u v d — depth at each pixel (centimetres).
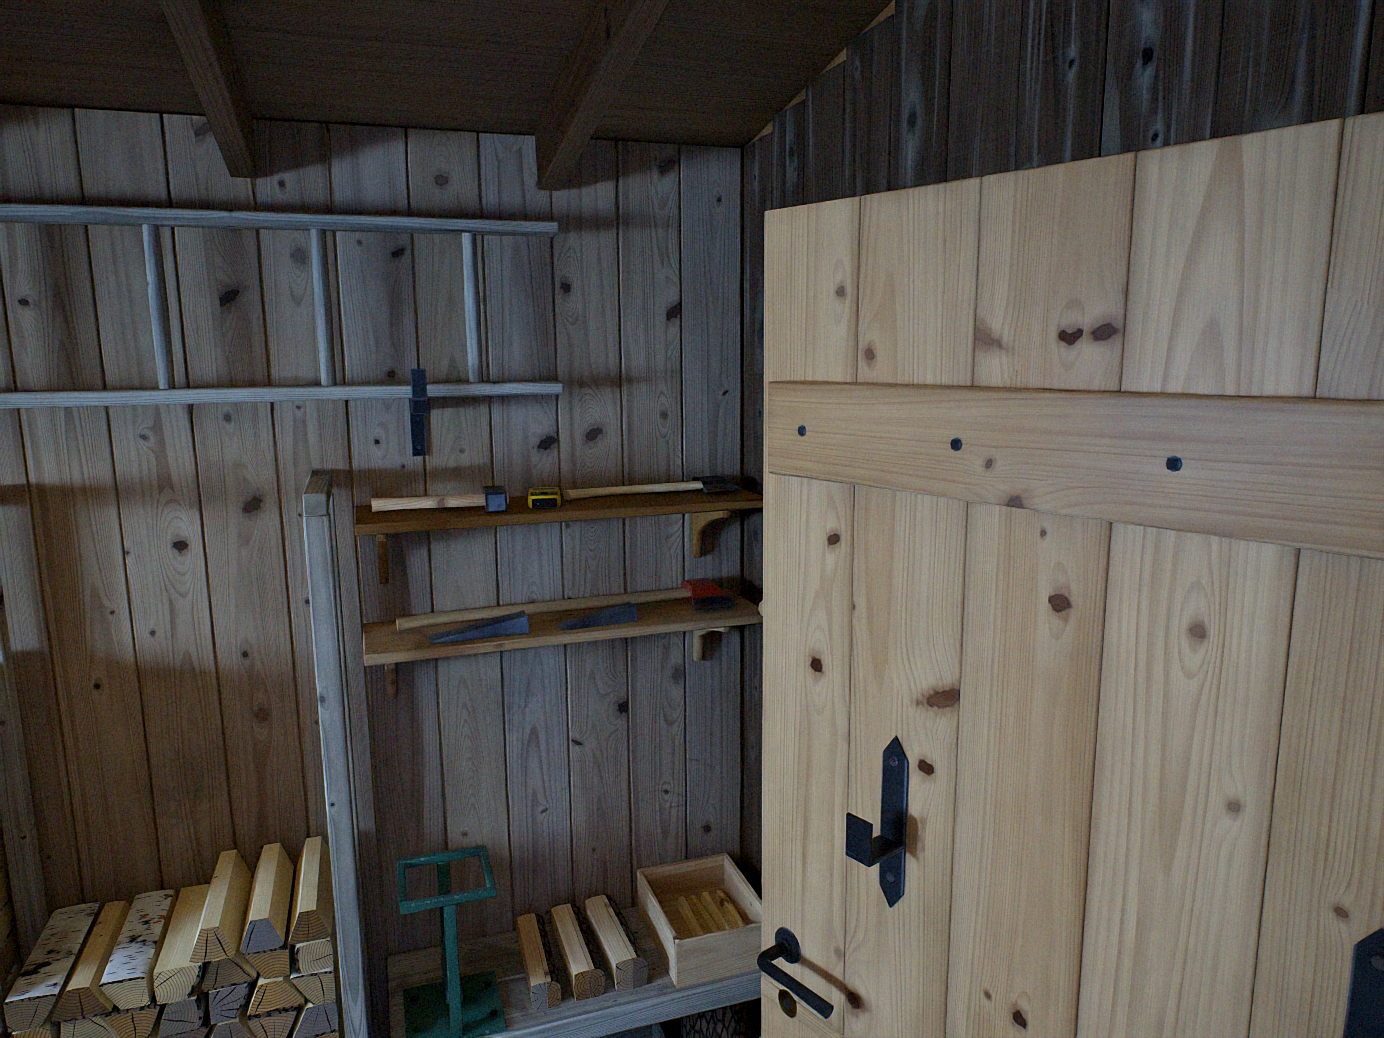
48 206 171.0
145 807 202.6
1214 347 76.3
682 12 158.8
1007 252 89.5
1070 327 85.5
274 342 196.0
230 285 191.7
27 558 188.2
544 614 216.0
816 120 184.9
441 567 214.1
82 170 180.6
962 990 104.0
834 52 176.8
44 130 177.8
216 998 179.7
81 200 181.4
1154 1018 87.0
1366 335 68.3
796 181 195.0
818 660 115.3
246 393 186.2
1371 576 69.8
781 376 114.6
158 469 192.9
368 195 197.0
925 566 101.2
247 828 210.0
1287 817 76.2
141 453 191.4
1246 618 76.8
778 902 126.4
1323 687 73.1
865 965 115.1
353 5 150.3
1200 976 83.2
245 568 201.2
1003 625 94.6
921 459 97.5
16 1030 168.8
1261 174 72.3
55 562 189.8
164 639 198.3
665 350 222.5
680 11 158.5
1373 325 67.9
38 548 188.7
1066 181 84.2
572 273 212.9
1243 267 74.0
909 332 99.2
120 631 195.6
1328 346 70.2
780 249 112.2
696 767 242.8
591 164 210.4
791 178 197.1
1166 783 83.5
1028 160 128.3
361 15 153.4
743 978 215.1
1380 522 67.2
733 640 240.3
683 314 222.5
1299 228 70.8
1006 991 99.4
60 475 187.7
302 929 182.6
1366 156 67.1
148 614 196.6
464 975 216.9
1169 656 82.0
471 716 221.9
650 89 187.7
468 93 184.4
